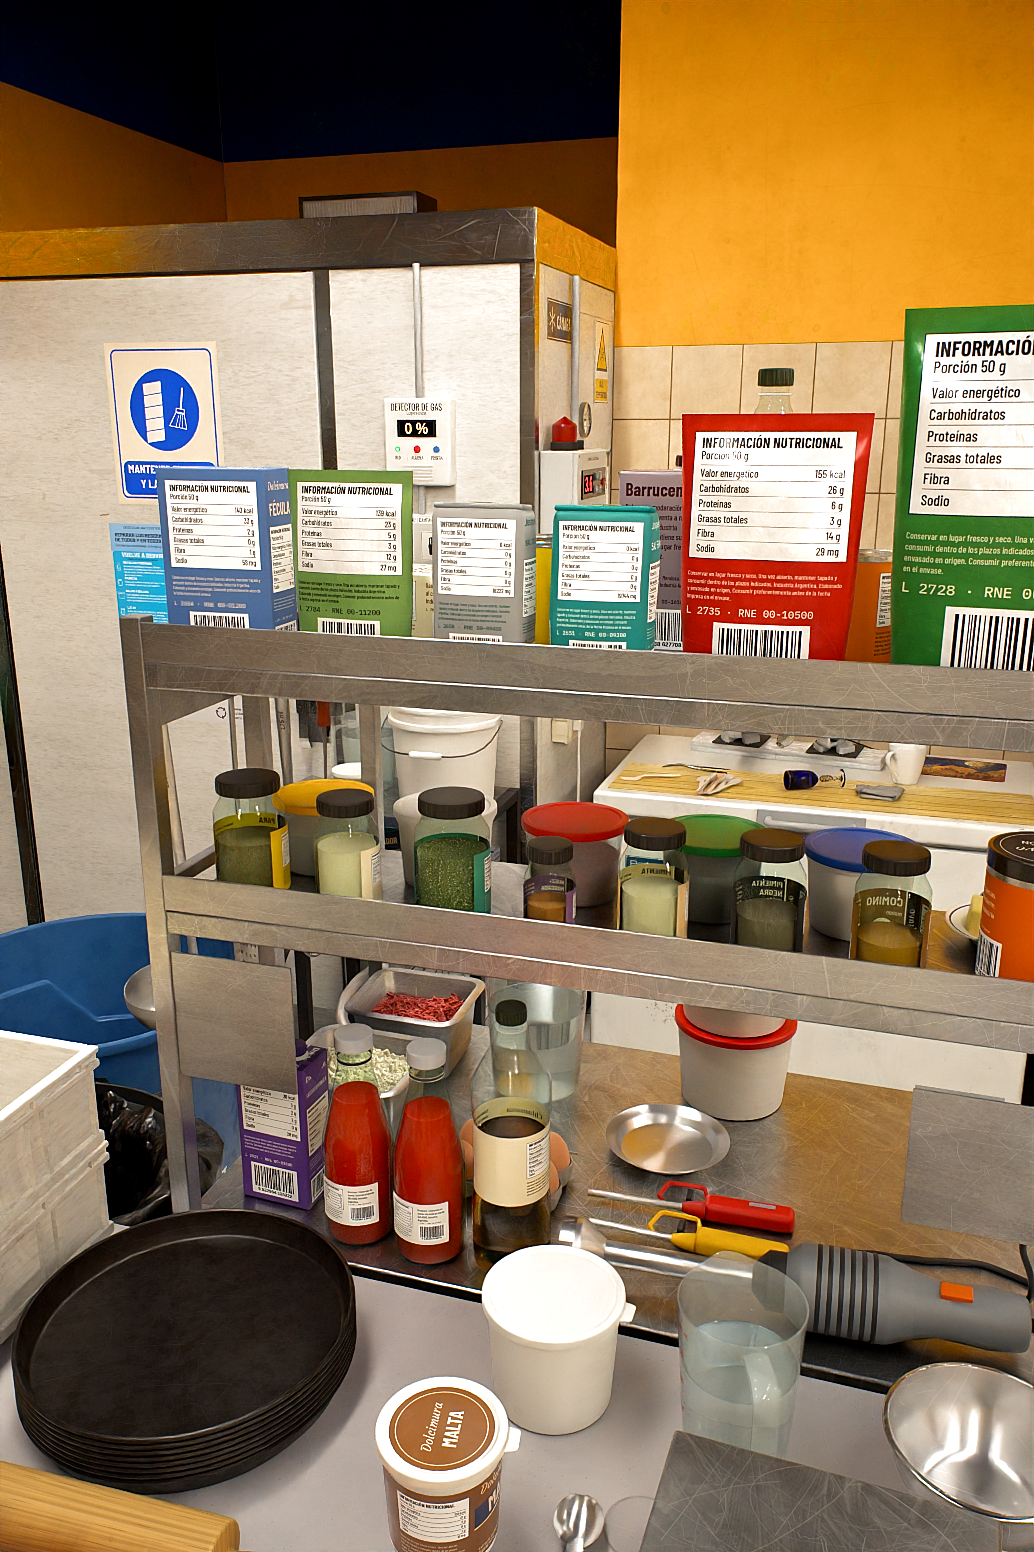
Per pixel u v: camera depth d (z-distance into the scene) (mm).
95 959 2680
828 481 1036
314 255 2956
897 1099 1720
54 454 3317
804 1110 1693
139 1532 989
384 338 2961
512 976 1224
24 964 2606
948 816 2968
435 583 1160
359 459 3063
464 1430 1023
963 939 1256
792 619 1065
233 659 1223
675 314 3490
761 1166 1567
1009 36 3083
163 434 3201
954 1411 1138
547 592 1249
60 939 2641
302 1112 1443
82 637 3448
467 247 2842
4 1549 1015
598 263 3316
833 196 3292
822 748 3403
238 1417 1081
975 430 994
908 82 3172
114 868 3632
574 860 1340
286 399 3074
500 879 1419
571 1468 1114
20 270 3202
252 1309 1247
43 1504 1013
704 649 1099
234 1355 1187
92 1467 1073
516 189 5523
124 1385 1152
